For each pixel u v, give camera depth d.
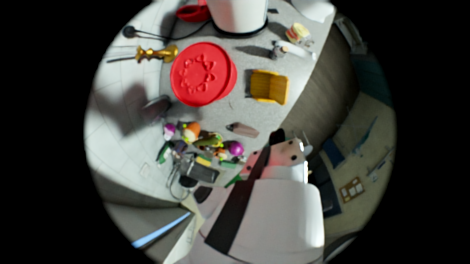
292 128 1.424
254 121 0.349
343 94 0.739
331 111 1.066
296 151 0.075
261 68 0.222
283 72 0.220
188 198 0.986
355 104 0.662
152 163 0.308
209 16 0.073
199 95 0.285
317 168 2.489
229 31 0.117
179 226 0.181
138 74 0.087
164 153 0.377
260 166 0.074
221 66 0.221
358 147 0.486
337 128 1.288
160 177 0.395
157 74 0.184
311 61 0.161
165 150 0.392
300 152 0.070
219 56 0.197
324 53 0.446
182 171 0.766
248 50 0.184
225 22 0.075
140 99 0.151
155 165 0.342
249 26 0.093
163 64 0.175
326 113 1.123
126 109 0.091
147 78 0.141
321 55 0.498
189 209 0.827
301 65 0.186
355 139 0.672
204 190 0.069
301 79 0.220
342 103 0.866
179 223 0.222
